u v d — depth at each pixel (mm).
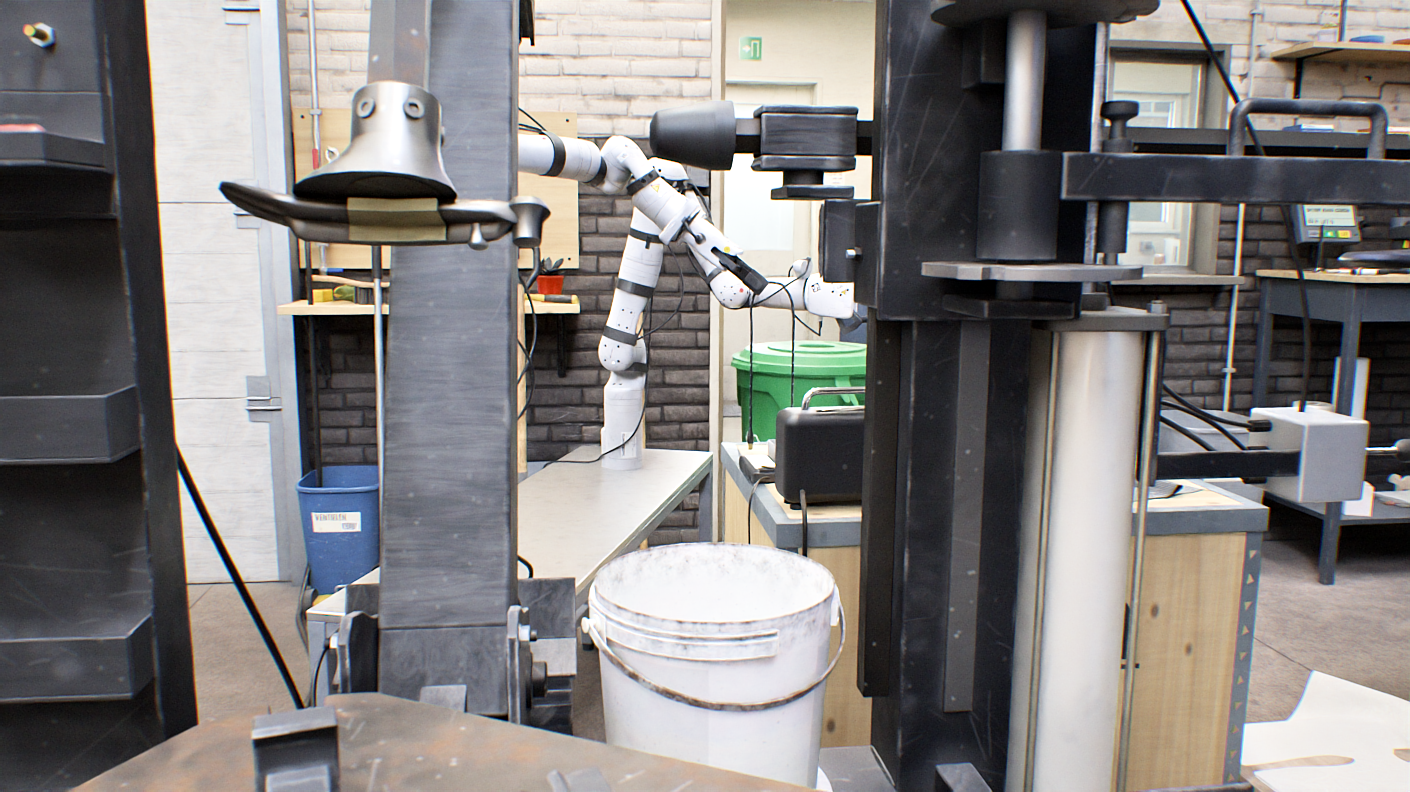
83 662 758
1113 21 898
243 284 3231
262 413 3295
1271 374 3787
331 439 3402
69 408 729
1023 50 861
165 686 820
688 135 1047
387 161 719
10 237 781
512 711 904
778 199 1092
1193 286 3695
